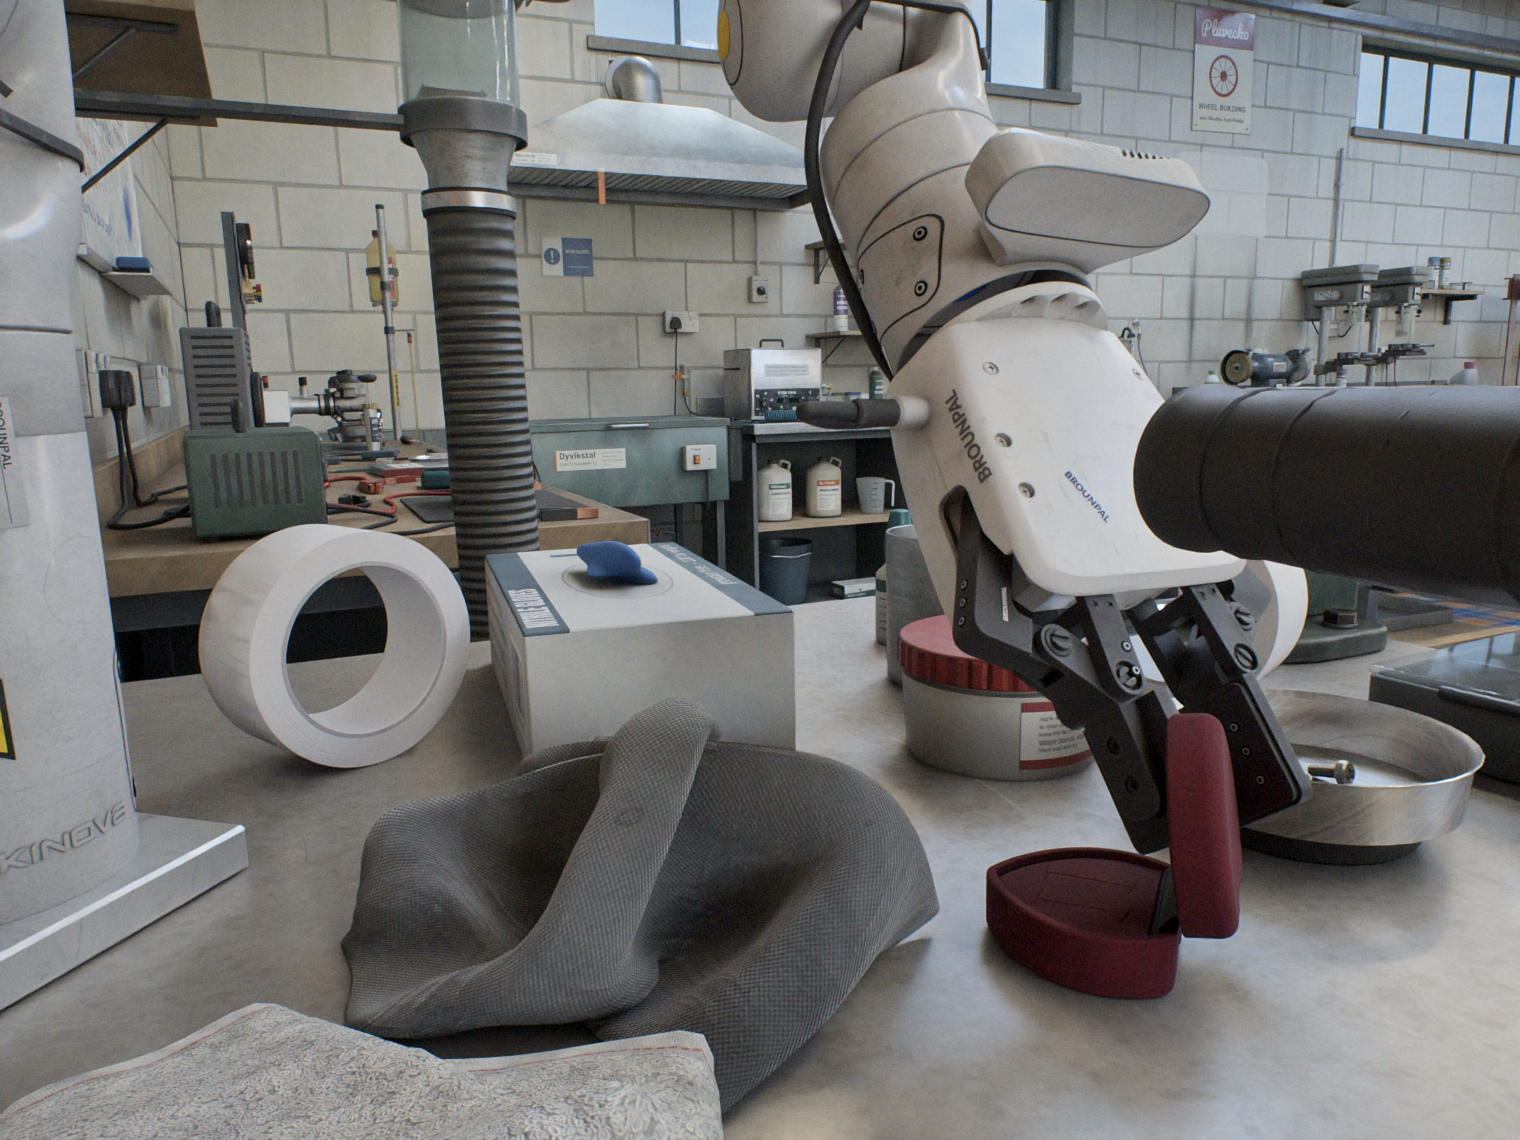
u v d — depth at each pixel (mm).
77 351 1370
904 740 507
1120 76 5341
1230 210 5775
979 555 316
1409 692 473
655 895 317
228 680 454
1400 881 358
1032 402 334
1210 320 5847
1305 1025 281
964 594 314
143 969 318
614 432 3830
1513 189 6743
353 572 1198
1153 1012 288
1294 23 5766
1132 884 325
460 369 947
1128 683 305
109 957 325
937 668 454
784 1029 265
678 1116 220
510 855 348
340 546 464
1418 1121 244
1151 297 5644
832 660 653
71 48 1170
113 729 344
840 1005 293
